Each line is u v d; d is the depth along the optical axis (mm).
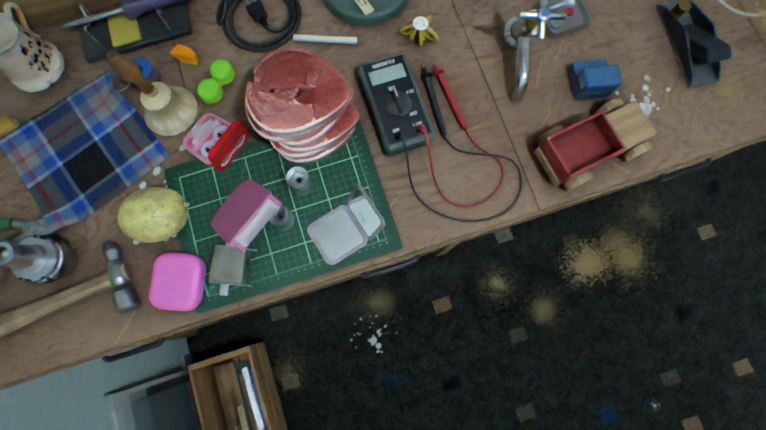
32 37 633
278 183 650
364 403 1431
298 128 506
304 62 524
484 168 657
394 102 637
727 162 1599
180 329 613
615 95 681
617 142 600
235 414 1343
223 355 1282
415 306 1495
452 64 693
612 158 617
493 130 670
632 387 1436
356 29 707
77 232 639
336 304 1498
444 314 1489
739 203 1566
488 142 666
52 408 818
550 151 602
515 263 1524
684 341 1466
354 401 1432
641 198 1571
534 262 1525
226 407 1371
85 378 930
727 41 701
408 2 717
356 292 1506
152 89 604
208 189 649
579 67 667
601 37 703
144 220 571
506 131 670
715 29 667
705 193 1574
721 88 683
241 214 578
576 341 1468
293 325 1484
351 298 1502
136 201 575
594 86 637
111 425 956
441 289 1507
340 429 1414
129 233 584
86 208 645
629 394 1432
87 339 607
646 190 1577
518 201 646
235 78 690
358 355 1463
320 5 717
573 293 1502
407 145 634
